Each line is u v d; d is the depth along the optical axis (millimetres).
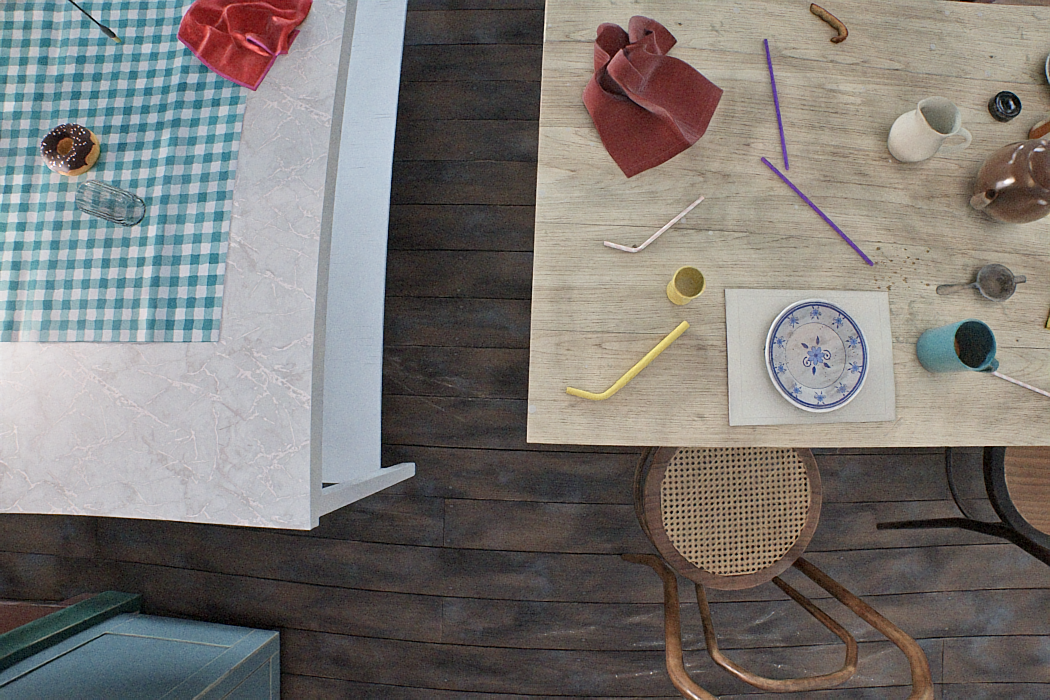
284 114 896
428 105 1663
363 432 1319
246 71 902
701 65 862
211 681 1095
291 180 881
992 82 862
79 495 820
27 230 872
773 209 832
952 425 793
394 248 1608
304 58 908
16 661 1116
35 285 859
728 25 871
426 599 1493
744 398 795
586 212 831
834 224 824
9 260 864
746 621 1483
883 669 1461
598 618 1487
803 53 866
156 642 1260
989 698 1448
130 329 851
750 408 793
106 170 885
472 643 1478
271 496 821
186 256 866
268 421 835
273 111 896
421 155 1642
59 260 866
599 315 813
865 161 843
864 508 1518
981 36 873
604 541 1512
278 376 843
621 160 840
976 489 1521
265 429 833
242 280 861
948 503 1517
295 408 837
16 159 887
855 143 847
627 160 839
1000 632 1470
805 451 1088
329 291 1359
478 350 1573
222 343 849
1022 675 1455
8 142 893
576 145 844
